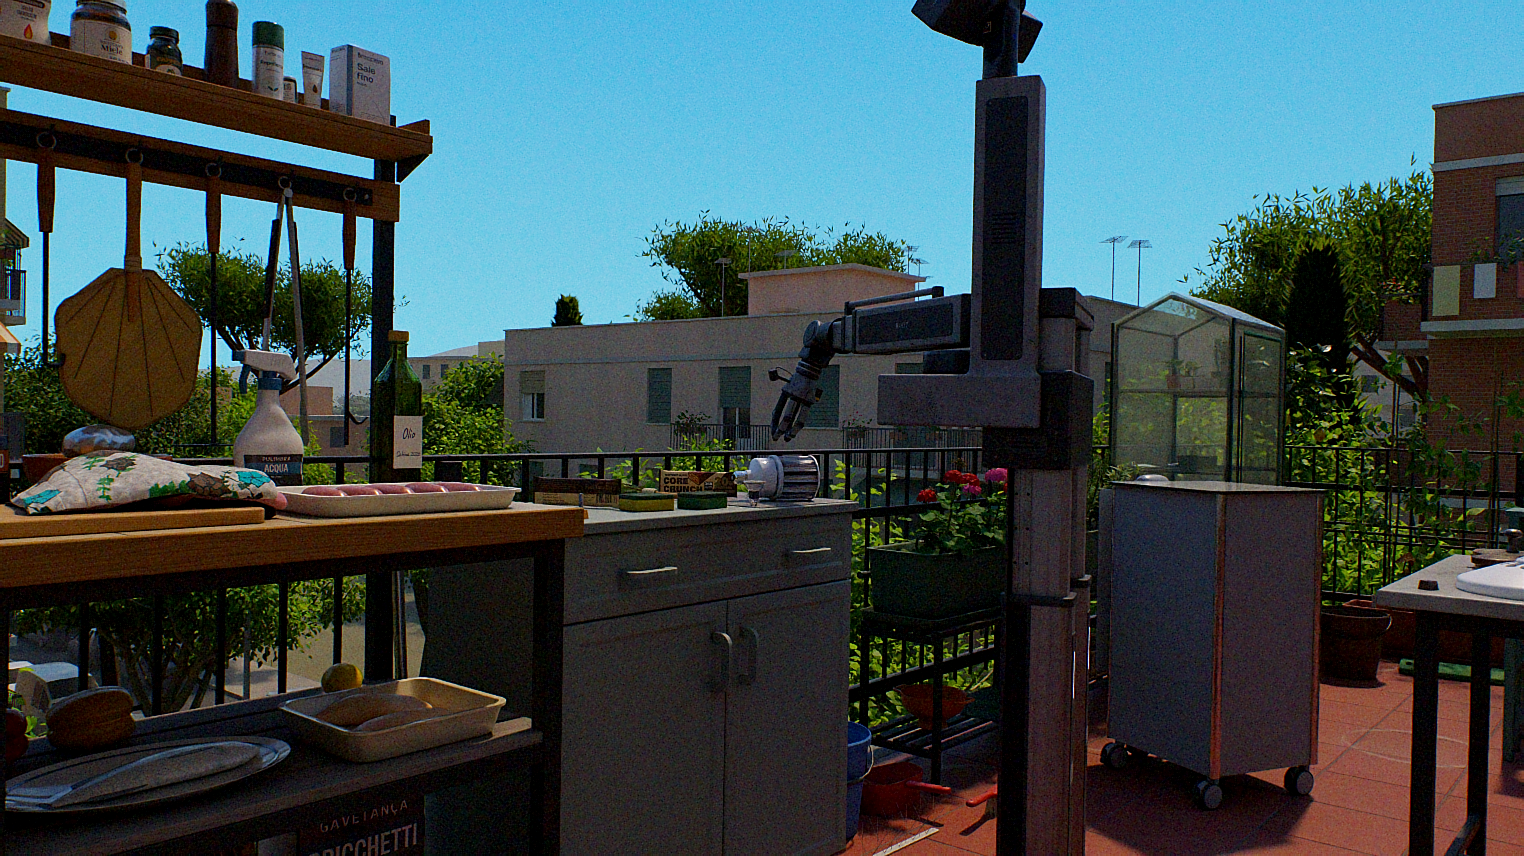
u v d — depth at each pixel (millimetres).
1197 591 3132
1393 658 5187
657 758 2142
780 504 2450
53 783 1447
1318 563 3213
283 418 1791
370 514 1580
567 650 1960
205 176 1819
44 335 1623
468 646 2127
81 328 1666
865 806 2991
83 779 1478
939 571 3197
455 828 2152
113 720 1634
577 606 1975
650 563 2115
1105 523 3558
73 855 1265
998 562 3464
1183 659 3177
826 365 2649
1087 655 2176
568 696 1965
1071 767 1954
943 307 2123
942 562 3205
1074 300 1915
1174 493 3217
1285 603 3173
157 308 1745
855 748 2780
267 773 1545
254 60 1835
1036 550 1948
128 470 1379
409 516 1584
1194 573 3143
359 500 1559
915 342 2211
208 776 1506
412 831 1954
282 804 1451
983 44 1959
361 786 1536
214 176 1806
